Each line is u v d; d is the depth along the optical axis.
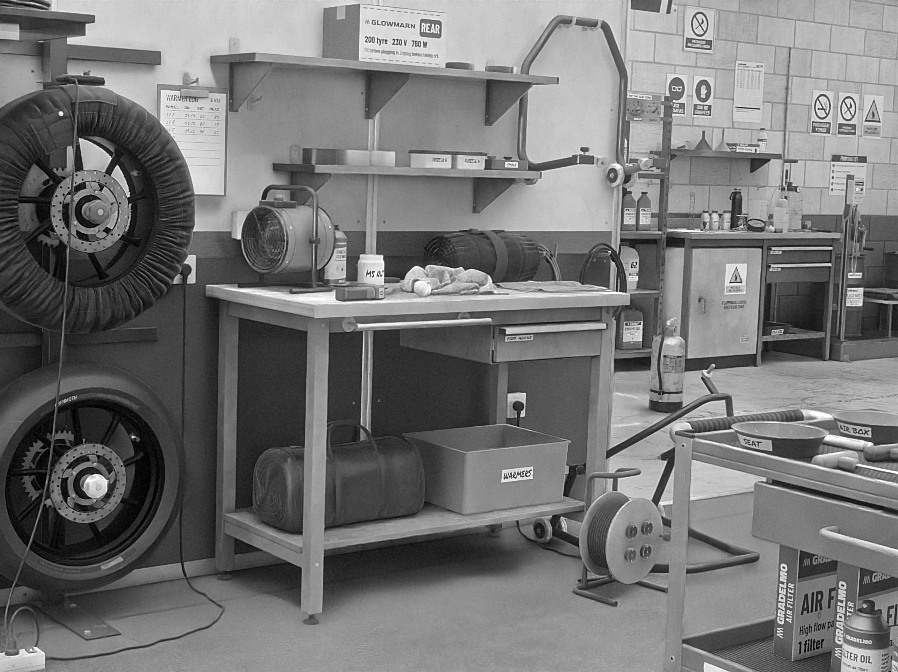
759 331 9.917
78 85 3.883
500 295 4.422
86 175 3.884
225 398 4.444
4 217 3.743
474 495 4.578
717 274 9.592
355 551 4.901
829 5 10.874
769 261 9.908
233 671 3.720
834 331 10.686
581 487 5.487
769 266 9.883
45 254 4.097
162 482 4.122
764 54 10.514
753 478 6.295
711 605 4.426
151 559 4.453
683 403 8.270
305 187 4.288
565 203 5.287
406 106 4.829
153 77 4.286
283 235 4.227
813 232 10.185
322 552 4.105
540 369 5.302
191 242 4.106
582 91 5.278
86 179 3.886
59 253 3.946
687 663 2.306
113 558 4.056
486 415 5.175
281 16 4.516
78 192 3.877
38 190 4.117
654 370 7.936
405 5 4.784
